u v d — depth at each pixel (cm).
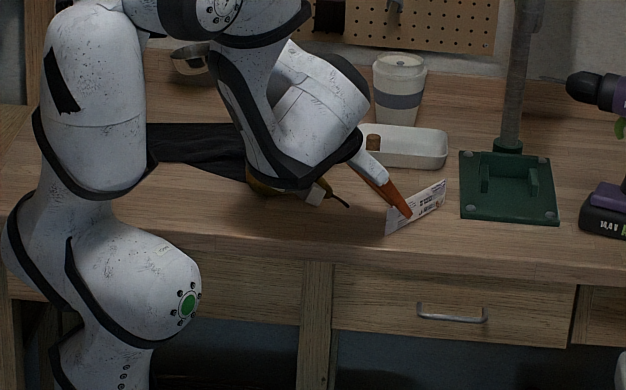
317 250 197.0
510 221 205.0
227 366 274.4
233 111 163.9
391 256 196.5
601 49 238.8
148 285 142.7
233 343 271.8
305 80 172.4
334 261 197.6
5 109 244.0
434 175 218.5
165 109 235.4
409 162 218.7
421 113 240.3
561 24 237.4
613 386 270.0
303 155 170.0
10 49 247.1
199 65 233.9
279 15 153.4
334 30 234.4
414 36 238.8
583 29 237.5
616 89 194.4
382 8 236.9
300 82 172.4
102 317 145.5
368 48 242.1
